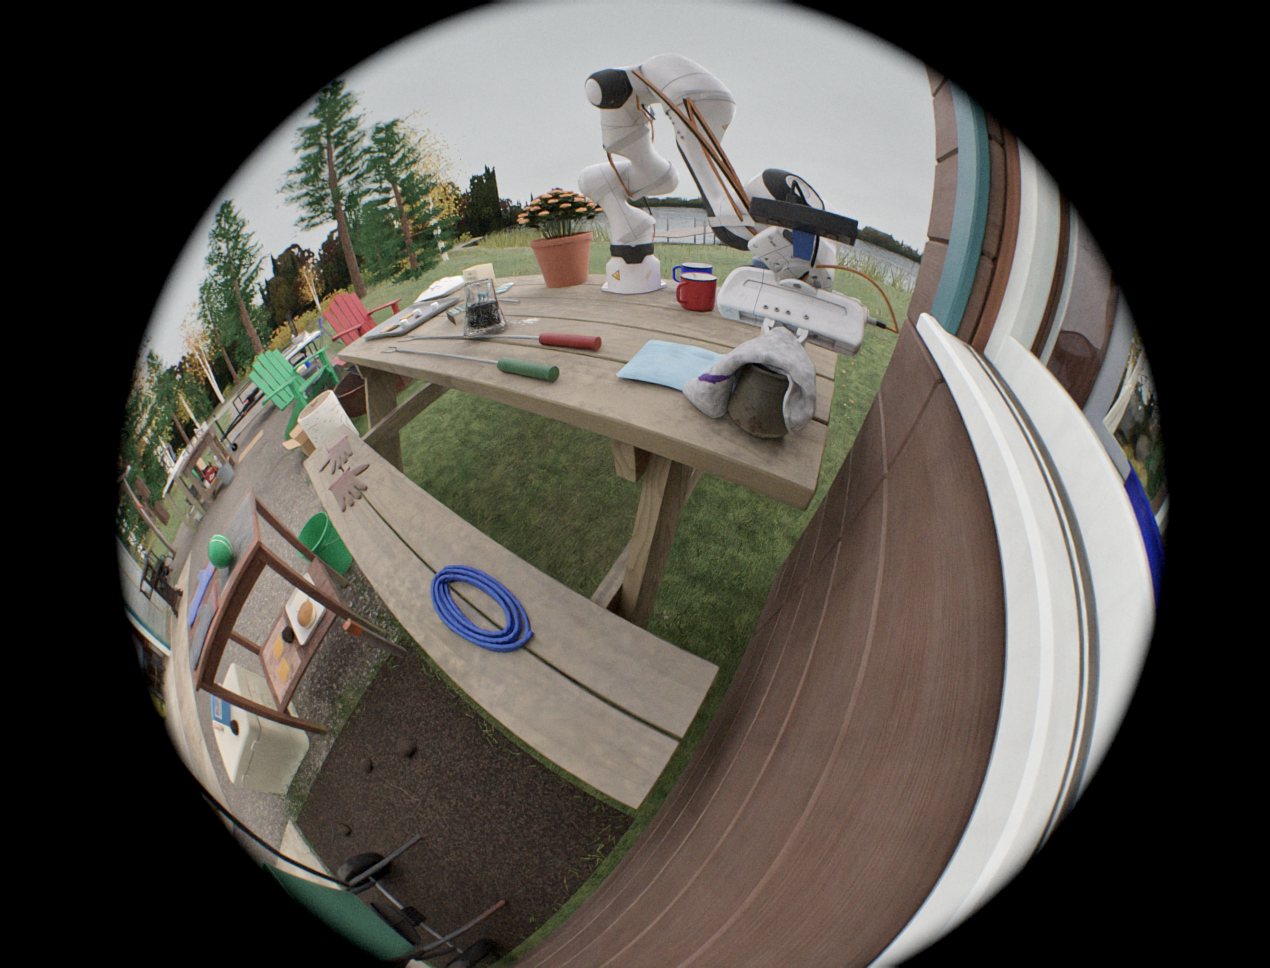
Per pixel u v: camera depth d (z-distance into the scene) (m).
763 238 0.311
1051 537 0.055
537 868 0.486
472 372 0.536
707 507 1.256
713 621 0.981
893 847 0.055
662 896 0.197
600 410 0.426
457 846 0.491
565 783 0.681
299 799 0.359
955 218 0.117
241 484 1.675
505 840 0.539
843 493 0.544
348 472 0.849
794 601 0.600
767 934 0.052
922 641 0.147
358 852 0.325
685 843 0.299
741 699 0.605
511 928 0.289
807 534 0.775
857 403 1.680
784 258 0.331
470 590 0.600
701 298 0.634
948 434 0.193
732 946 0.055
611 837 0.575
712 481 1.337
